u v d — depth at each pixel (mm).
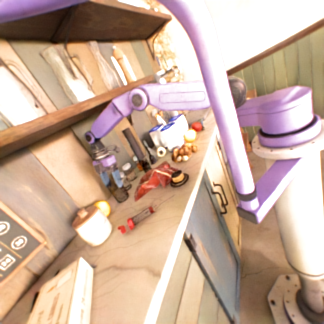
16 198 556
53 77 713
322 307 710
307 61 1648
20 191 567
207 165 815
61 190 670
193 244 560
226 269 832
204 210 713
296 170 362
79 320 335
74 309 337
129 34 1116
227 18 1708
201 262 597
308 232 490
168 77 1764
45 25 637
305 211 457
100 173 712
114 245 522
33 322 354
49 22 634
